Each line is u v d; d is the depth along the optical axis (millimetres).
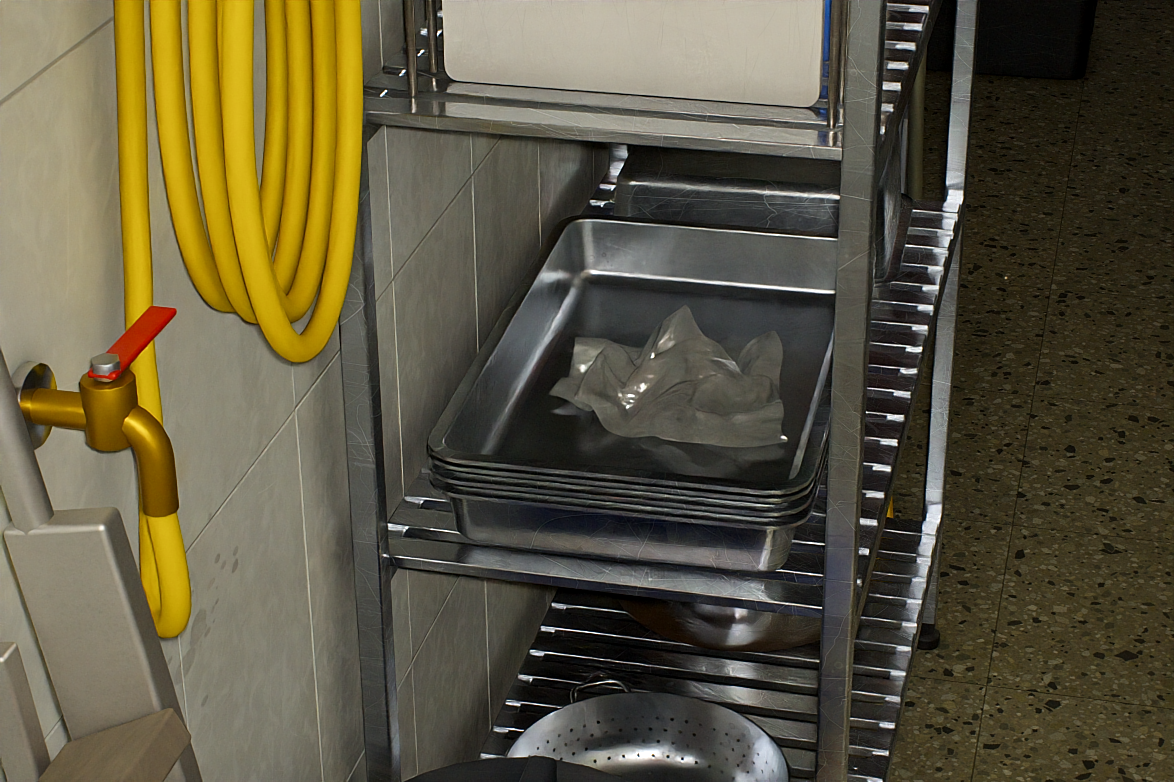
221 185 1440
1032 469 3397
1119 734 2818
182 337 1613
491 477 1962
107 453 1510
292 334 1496
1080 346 3753
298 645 1918
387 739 2052
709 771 2373
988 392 3614
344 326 1876
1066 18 4793
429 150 2138
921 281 2490
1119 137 4567
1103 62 4955
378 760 2065
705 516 1927
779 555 1951
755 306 2358
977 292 3938
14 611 1401
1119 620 3040
